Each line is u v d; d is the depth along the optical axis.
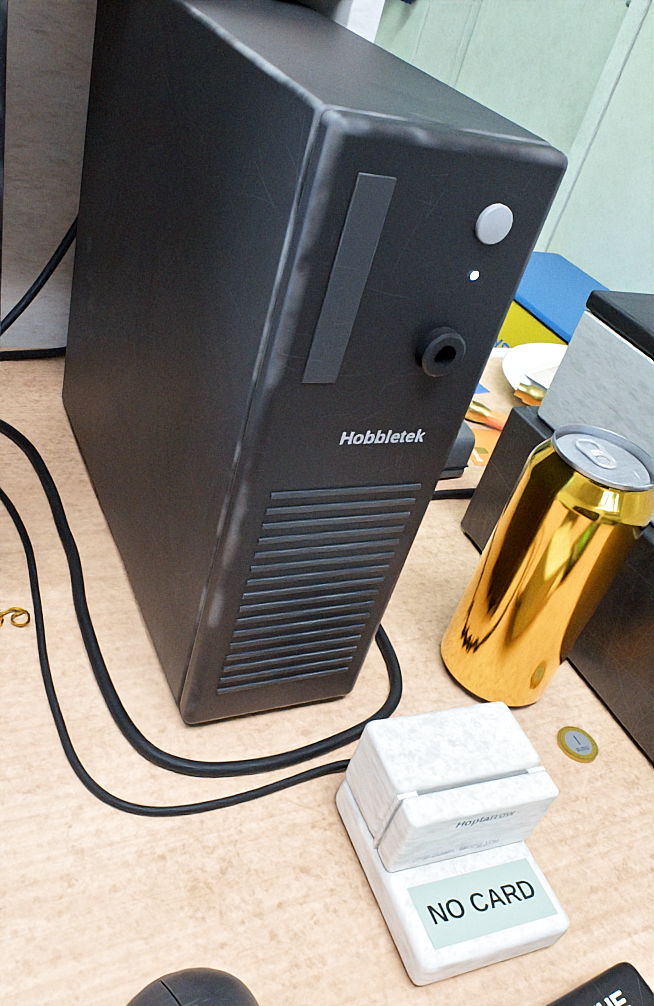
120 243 0.456
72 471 0.561
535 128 3.016
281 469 0.330
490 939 0.347
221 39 0.321
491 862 0.376
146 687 0.434
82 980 0.318
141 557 0.458
